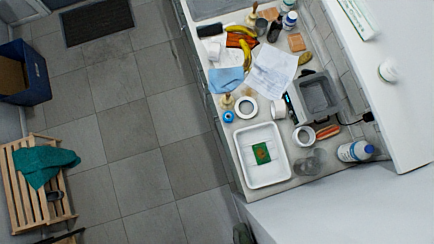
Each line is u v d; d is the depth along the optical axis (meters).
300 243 0.501
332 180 1.087
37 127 2.229
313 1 1.262
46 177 1.814
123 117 2.245
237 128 1.312
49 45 2.378
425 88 0.087
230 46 1.386
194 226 2.074
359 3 0.769
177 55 2.352
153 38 2.384
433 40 0.078
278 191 1.253
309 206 0.778
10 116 2.065
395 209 0.494
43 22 2.425
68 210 1.982
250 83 1.349
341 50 1.171
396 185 0.658
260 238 0.905
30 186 1.755
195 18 1.426
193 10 1.435
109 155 2.182
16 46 2.083
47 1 2.311
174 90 2.289
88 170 2.158
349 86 1.200
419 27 0.081
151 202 2.110
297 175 1.267
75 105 2.266
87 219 2.083
